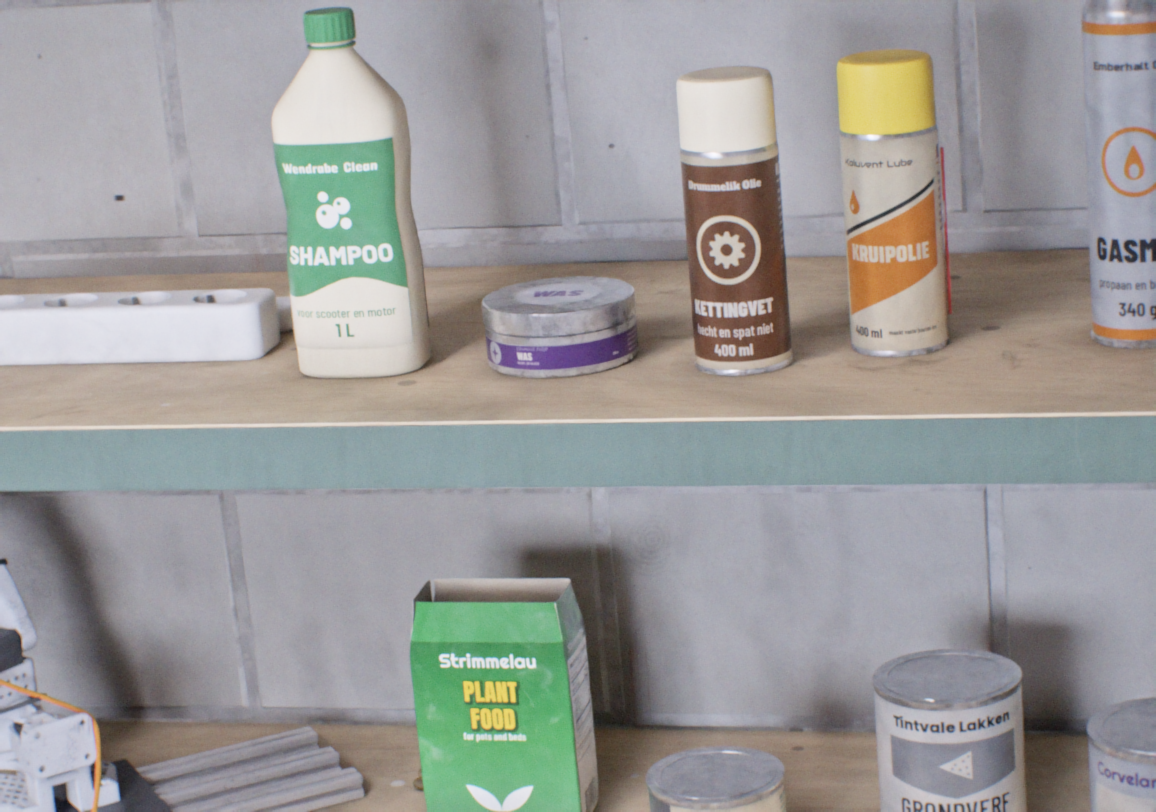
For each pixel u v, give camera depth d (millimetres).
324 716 2415
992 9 2105
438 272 2238
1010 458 1733
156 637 2425
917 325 1871
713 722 2330
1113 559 2204
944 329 1888
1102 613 2218
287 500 2359
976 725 2007
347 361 1936
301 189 1910
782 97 2162
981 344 1889
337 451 1839
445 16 2206
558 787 2127
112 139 2303
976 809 2024
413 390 1898
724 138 1821
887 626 2264
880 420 1746
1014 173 2136
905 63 1826
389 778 2274
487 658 2111
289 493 2357
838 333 1949
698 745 2286
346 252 1913
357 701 2397
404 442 1826
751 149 1826
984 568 2231
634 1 2167
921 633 2259
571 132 2209
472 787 2144
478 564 2334
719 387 1841
